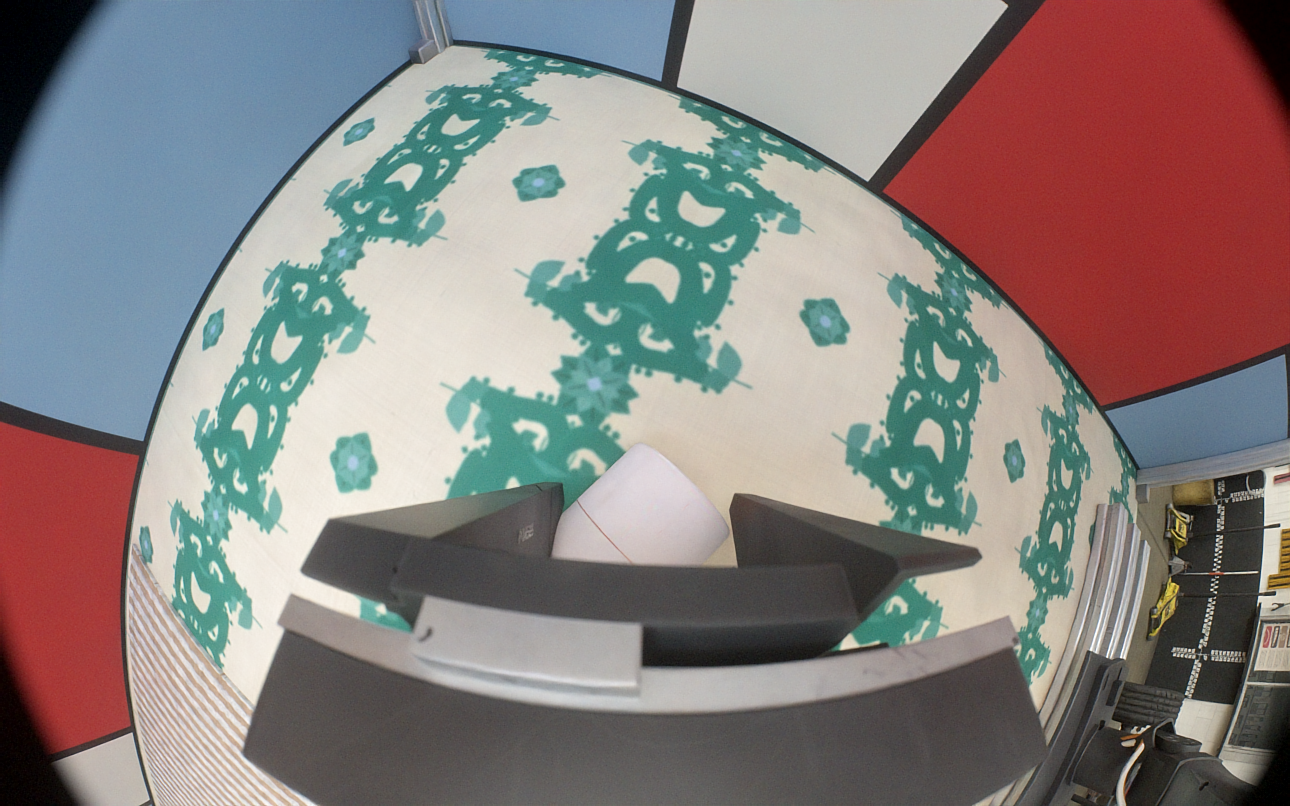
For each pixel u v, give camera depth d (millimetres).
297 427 153
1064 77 76
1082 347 210
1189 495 1358
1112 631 168
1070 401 232
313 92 149
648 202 203
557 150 204
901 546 54
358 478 155
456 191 190
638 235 197
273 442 149
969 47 102
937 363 210
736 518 136
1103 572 183
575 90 218
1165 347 135
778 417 187
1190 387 128
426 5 165
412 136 196
